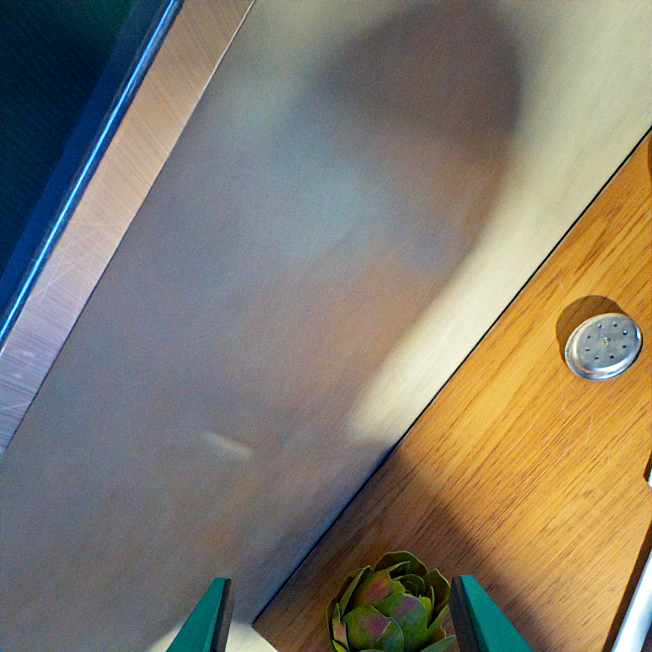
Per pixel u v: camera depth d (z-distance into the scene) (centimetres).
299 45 17.8
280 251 23.8
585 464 48.4
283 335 28.3
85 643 36.0
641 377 46.5
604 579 48.2
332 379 35.6
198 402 27.0
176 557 37.0
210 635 16.0
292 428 36.3
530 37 26.2
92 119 12.9
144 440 26.0
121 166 13.6
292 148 20.5
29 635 30.5
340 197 24.2
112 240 14.8
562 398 48.9
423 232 31.3
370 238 28.0
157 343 22.3
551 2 25.5
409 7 19.9
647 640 47.1
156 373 23.5
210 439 30.1
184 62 13.0
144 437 25.8
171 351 23.2
